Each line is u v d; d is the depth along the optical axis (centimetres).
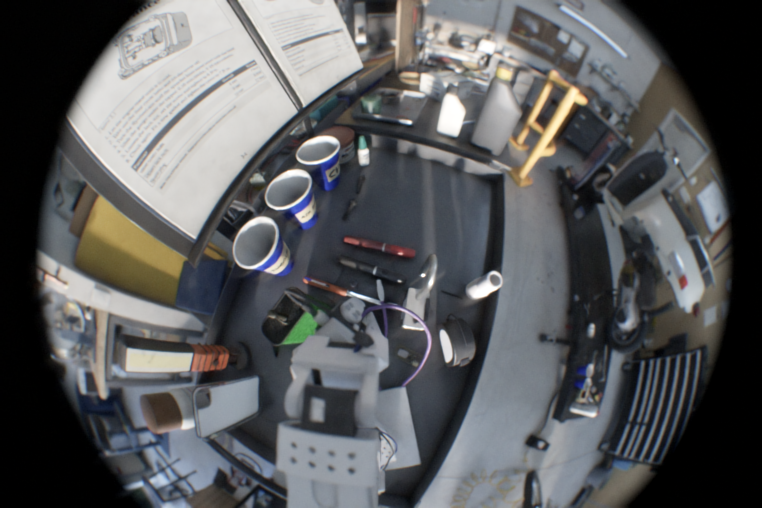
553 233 133.9
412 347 29.5
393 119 48.4
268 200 28.8
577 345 81.9
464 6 99.5
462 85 52.1
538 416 79.9
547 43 92.4
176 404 10.9
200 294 67.9
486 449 75.3
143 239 46.9
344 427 7.4
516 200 145.5
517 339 103.8
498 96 30.5
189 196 10.7
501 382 93.8
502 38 125.1
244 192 48.6
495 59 137.2
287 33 11.2
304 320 20.6
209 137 10.6
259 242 30.6
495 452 73.2
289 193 34.2
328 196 40.6
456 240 36.6
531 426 77.6
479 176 43.4
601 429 55.6
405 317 25.0
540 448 62.1
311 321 22.7
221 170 12.9
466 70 81.3
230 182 14.1
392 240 36.5
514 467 64.2
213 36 5.0
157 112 5.1
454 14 117.7
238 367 25.5
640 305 48.3
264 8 6.5
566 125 168.1
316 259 35.1
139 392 61.1
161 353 10.6
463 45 139.9
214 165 12.1
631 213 65.5
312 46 15.1
